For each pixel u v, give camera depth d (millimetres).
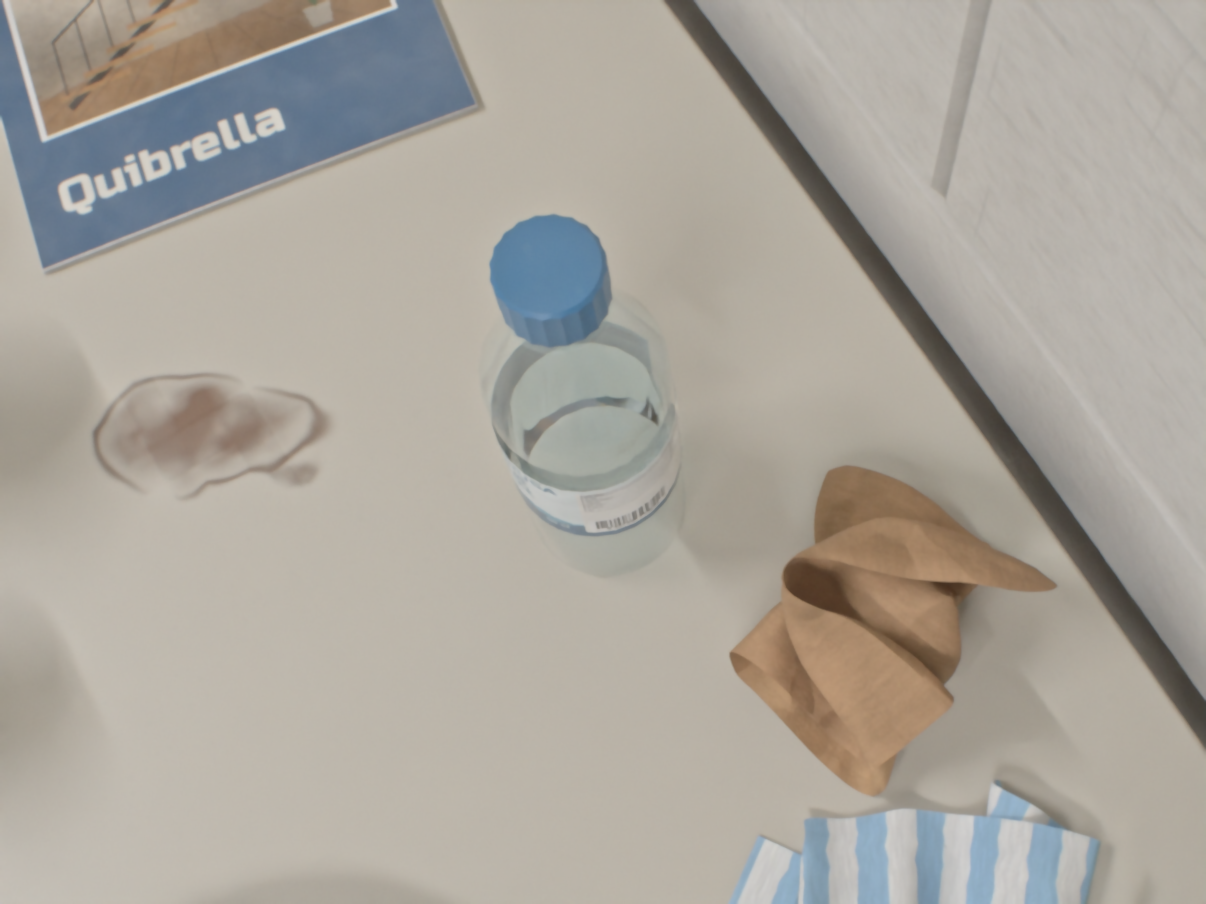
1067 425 629
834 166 705
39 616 649
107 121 707
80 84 712
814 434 662
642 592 646
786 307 678
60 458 668
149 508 661
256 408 671
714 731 631
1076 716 629
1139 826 617
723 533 652
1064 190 519
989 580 578
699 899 613
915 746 627
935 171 608
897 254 695
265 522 658
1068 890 597
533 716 634
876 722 594
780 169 696
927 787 623
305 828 624
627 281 683
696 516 654
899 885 598
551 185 696
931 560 584
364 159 702
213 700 638
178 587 651
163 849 623
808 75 670
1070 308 566
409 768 629
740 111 704
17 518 661
